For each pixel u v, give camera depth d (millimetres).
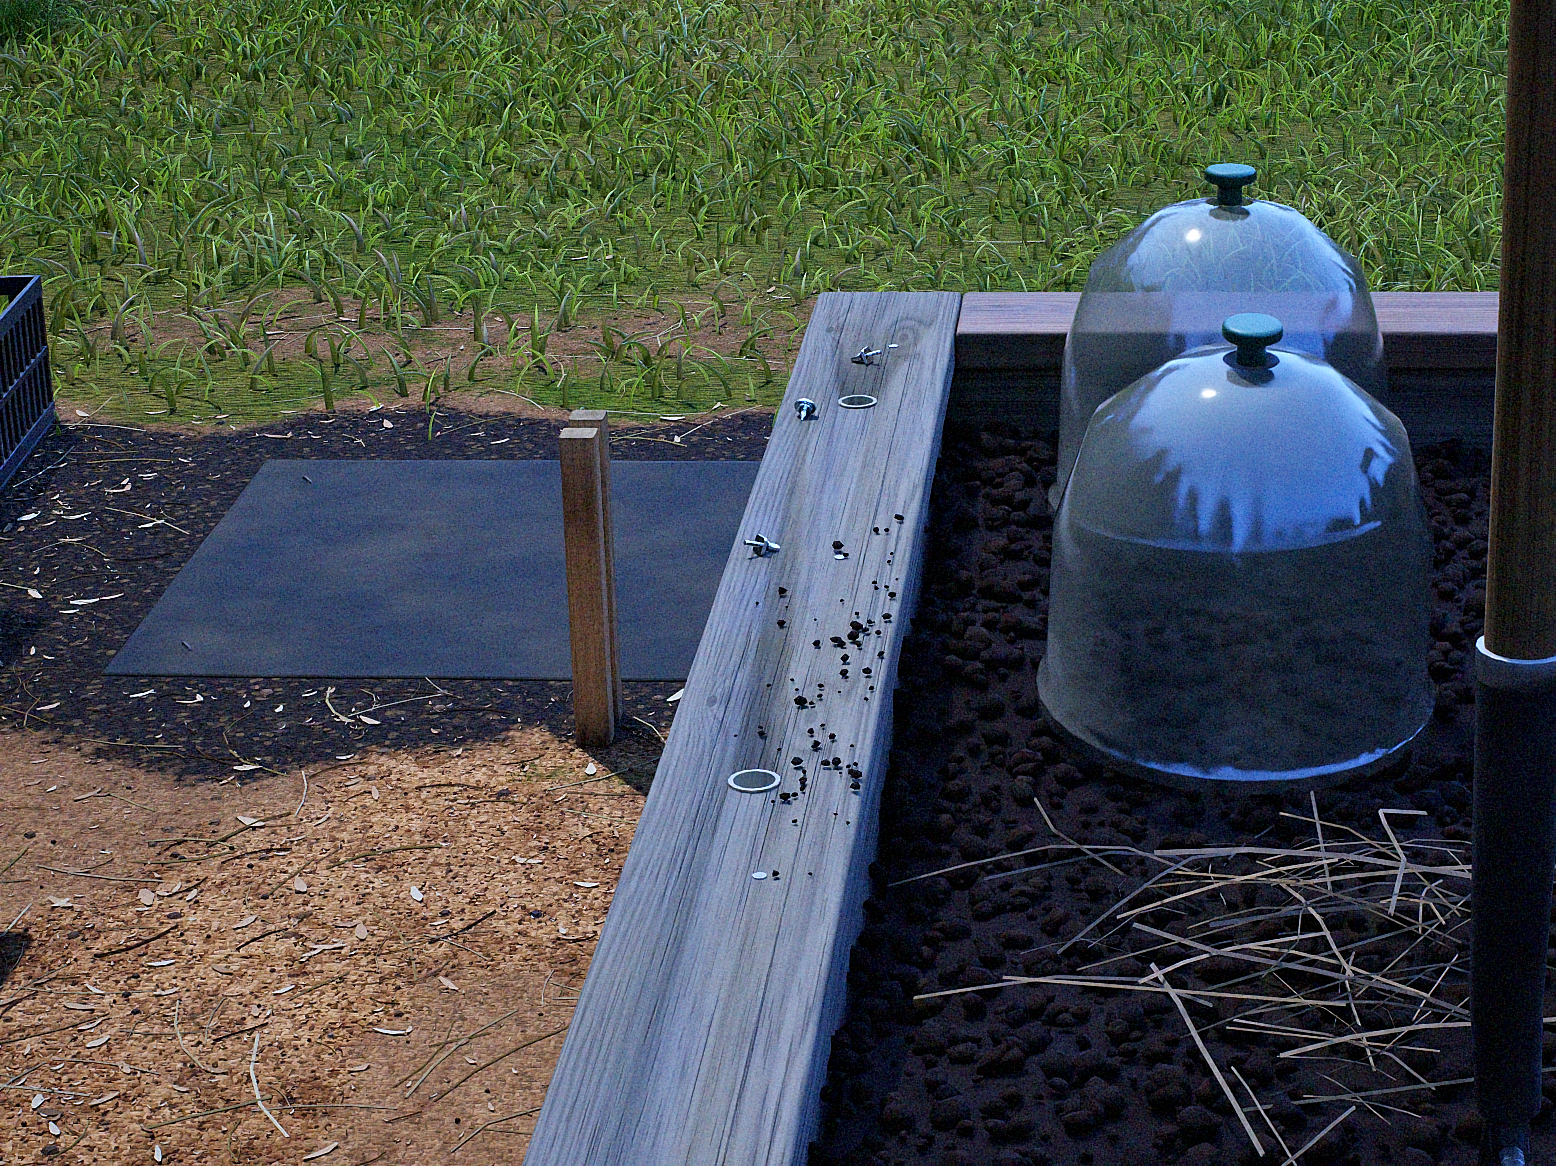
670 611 4114
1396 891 2109
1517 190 1534
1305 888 2254
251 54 7346
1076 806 2445
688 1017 1879
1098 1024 2095
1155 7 7502
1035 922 2259
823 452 2806
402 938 3300
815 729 2256
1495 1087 1694
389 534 4411
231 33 7515
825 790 2162
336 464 4691
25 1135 2957
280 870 3454
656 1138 1754
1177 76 6656
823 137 6340
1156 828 2405
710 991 1907
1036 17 7411
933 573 2823
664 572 4243
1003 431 3133
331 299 5440
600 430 3669
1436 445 3101
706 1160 1731
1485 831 1647
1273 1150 1920
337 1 7753
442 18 7503
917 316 3178
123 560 4350
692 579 4216
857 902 2258
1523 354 1557
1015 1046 2040
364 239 5852
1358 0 7572
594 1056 1840
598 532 3647
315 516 4487
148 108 6905
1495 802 1637
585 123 6553
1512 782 1628
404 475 4636
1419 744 2504
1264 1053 2037
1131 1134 1948
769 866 2059
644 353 5073
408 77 6928
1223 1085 1943
